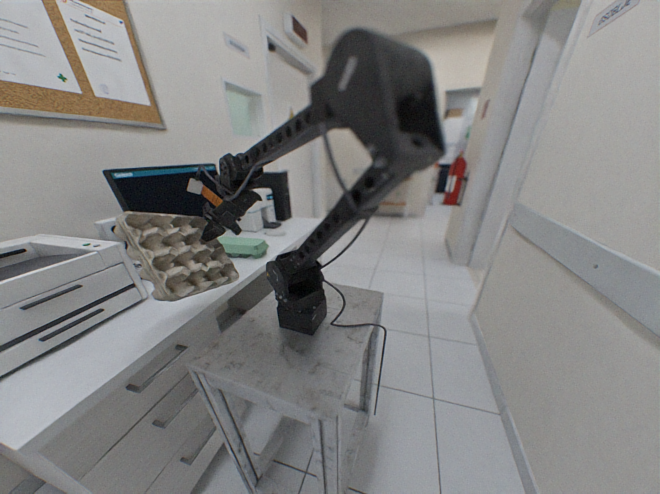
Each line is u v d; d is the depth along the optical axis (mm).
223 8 1314
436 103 242
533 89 1646
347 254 2775
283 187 1428
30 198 743
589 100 799
